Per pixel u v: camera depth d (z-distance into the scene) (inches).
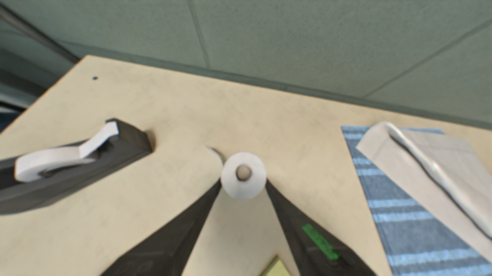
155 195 6.54
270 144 8.45
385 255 6.58
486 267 6.74
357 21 5.91
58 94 8.25
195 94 9.46
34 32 8.73
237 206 6.75
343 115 10.22
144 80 9.47
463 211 7.76
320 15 5.90
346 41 6.78
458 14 5.20
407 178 8.29
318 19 6.05
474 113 10.46
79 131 7.44
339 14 5.76
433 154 9.32
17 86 10.85
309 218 3.02
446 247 6.93
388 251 6.54
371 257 6.47
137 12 6.95
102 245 5.56
